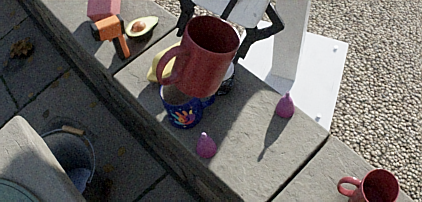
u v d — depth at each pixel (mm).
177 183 1358
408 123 1304
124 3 1088
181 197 1327
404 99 1362
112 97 1388
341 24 1591
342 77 1438
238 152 801
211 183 991
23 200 406
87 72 1478
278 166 777
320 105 1363
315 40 1532
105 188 1363
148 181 1369
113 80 967
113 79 964
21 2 2041
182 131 838
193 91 555
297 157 784
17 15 1972
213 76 532
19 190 413
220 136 825
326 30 1576
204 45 586
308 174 762
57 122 1537
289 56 1320
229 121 843
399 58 1472
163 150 1275
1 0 2094
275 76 1447
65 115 1554
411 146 1252
